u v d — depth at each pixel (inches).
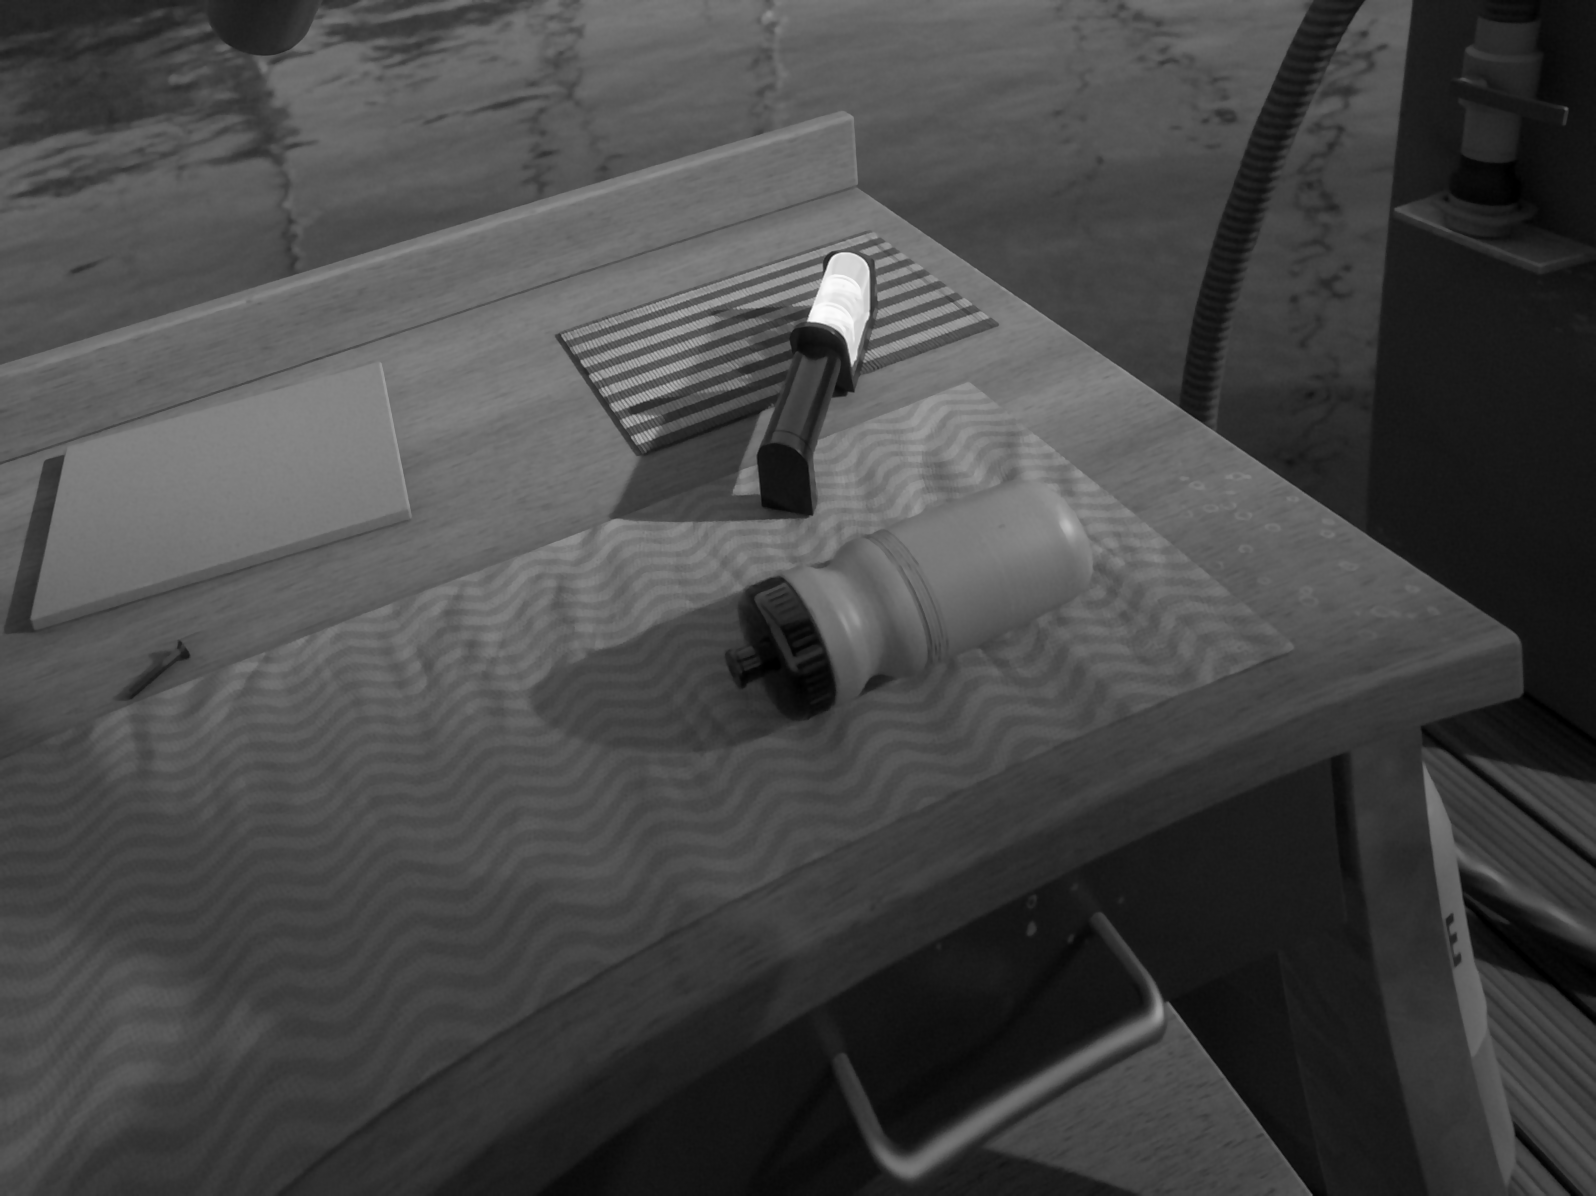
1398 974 30.82
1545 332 56.11
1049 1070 24.91
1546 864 57.53
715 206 46.56
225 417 39.66
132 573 33.65
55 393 39.82
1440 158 57.74
